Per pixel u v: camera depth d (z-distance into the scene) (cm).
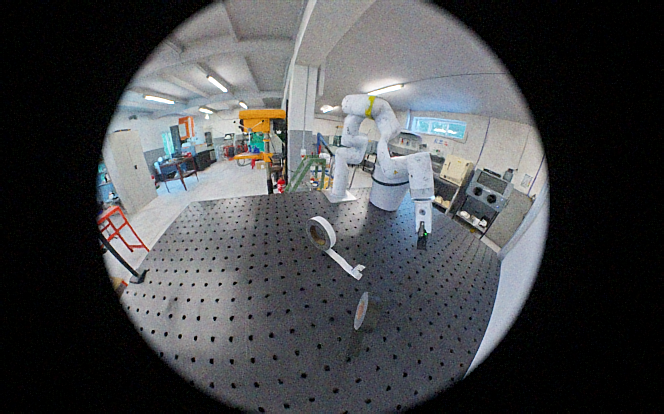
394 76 161.8
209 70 139.6
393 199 66.9
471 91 96.6
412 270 36.2
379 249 45.6
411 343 16.3
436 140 276.5
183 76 122.1
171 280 20.8
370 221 62.1
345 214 66.1
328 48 93.8
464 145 203.4
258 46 105.4
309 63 130.3
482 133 152.2
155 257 23.9
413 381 8.4
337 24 55.8
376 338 19.1
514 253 21.7
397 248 46.0
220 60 127.2
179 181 299.5
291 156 207.9
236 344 14.8
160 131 257.6
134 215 119.1
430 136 291.7
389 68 141.3
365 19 56.6
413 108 297.7
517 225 97.3
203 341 12.4
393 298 28.1
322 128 749.3
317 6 36.7
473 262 34.4
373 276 35.2
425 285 30.3
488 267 29.8
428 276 33.1
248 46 100.1
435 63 86.4
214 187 277.1
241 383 8.0
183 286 21.3
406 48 83.0
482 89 75.8
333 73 197.4
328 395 8.7
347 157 68.9
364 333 20.4
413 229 57.5
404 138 385.3
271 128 527.3
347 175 75.4
